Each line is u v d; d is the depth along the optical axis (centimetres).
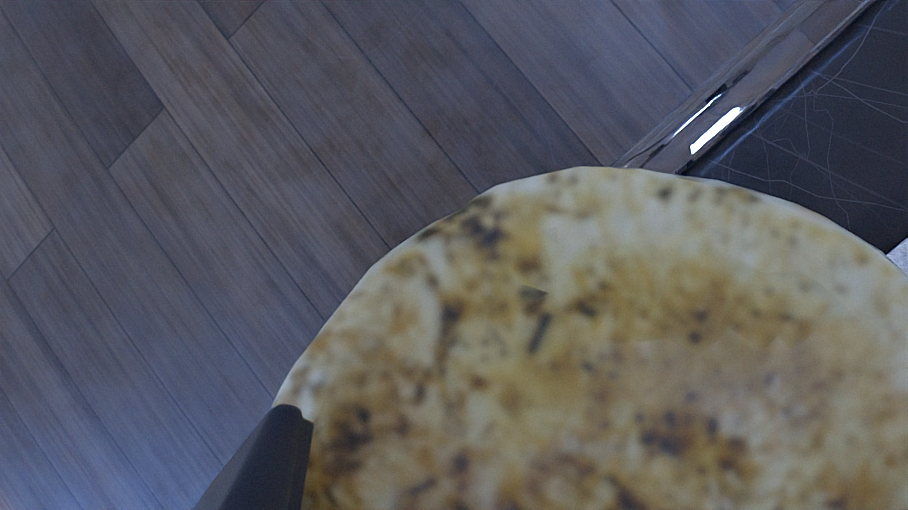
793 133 17.0
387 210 118.9
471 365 8.6
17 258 135.4
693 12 109.2
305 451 7.0
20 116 135.6
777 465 7.9
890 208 16.5
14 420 135.5
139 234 129.2
